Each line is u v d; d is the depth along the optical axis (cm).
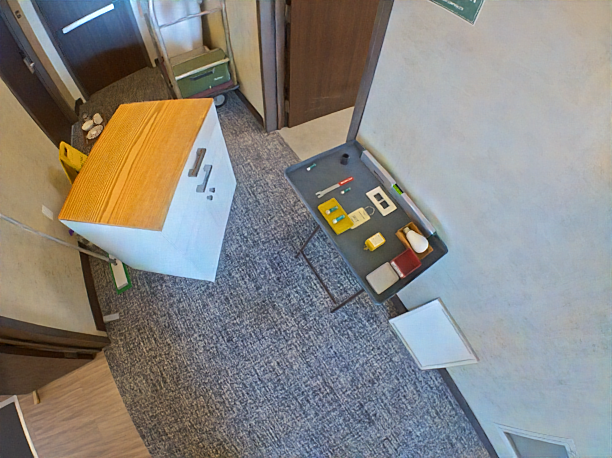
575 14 19.9
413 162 89.3
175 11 166.8
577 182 38.2
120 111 117.3
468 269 87.0
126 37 217.1
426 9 49.2
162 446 114.0
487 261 76.5
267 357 142.7
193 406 127.3
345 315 154.6
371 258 89.0
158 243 103.3
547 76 33.7
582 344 46.0
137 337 141.6
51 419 106.9
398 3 54.7
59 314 102.7
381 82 81.2
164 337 143.4
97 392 122.8
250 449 118.6
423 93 68.6
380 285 84.8
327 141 212.0
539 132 42.5
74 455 98.9
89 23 173.2
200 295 155.9
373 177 103.5
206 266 143.3
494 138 55.2
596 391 40.3
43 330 83.7
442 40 51.9
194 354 140.6
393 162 99.4
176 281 158.7
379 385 137.0
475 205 72.2
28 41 119.6
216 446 117.8
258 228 176.5
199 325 148.2
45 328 85.8
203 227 133.6
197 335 145.6
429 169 83.7
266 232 175.5
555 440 57.7
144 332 143.4
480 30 41.1
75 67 203.4
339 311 155.5
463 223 80.4
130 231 93.7
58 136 183.4
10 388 87.2
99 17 175.3
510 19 33.1
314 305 156.6
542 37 29.4
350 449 120.1
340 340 148.2
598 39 18.8
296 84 176.4
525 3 27.6
